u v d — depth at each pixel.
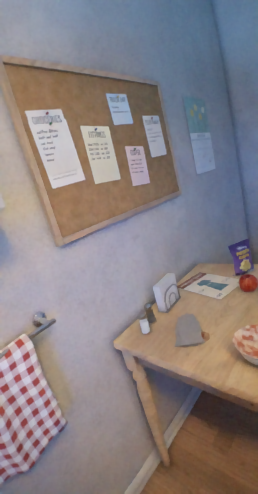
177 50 1.388
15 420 0.630
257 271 1.203
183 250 1.410
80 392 0.884
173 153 1.301
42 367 0.780
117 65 1.036
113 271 1.009
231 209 1.942
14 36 0.721
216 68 1.774
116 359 1.016
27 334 0.679
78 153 0.870
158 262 1.234
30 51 0.758
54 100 0.803
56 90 0.808
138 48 1.138
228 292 1.083
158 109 1.221
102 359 0.961
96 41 0.953
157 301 1.083
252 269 1.215
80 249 0.890
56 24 0.824
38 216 0.775
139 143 1.113
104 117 0.961
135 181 1.088
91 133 0.911
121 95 1.029
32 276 0.759
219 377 0.680
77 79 0.869
